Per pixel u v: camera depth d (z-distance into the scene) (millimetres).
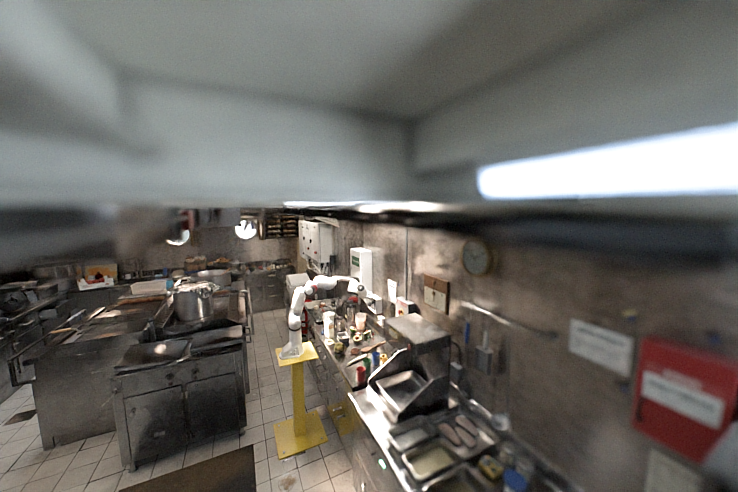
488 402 1654
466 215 615
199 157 539
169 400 2373
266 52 424
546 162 421
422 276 2174
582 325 1161
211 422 2545
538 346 1291
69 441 2622
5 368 3218
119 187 491
